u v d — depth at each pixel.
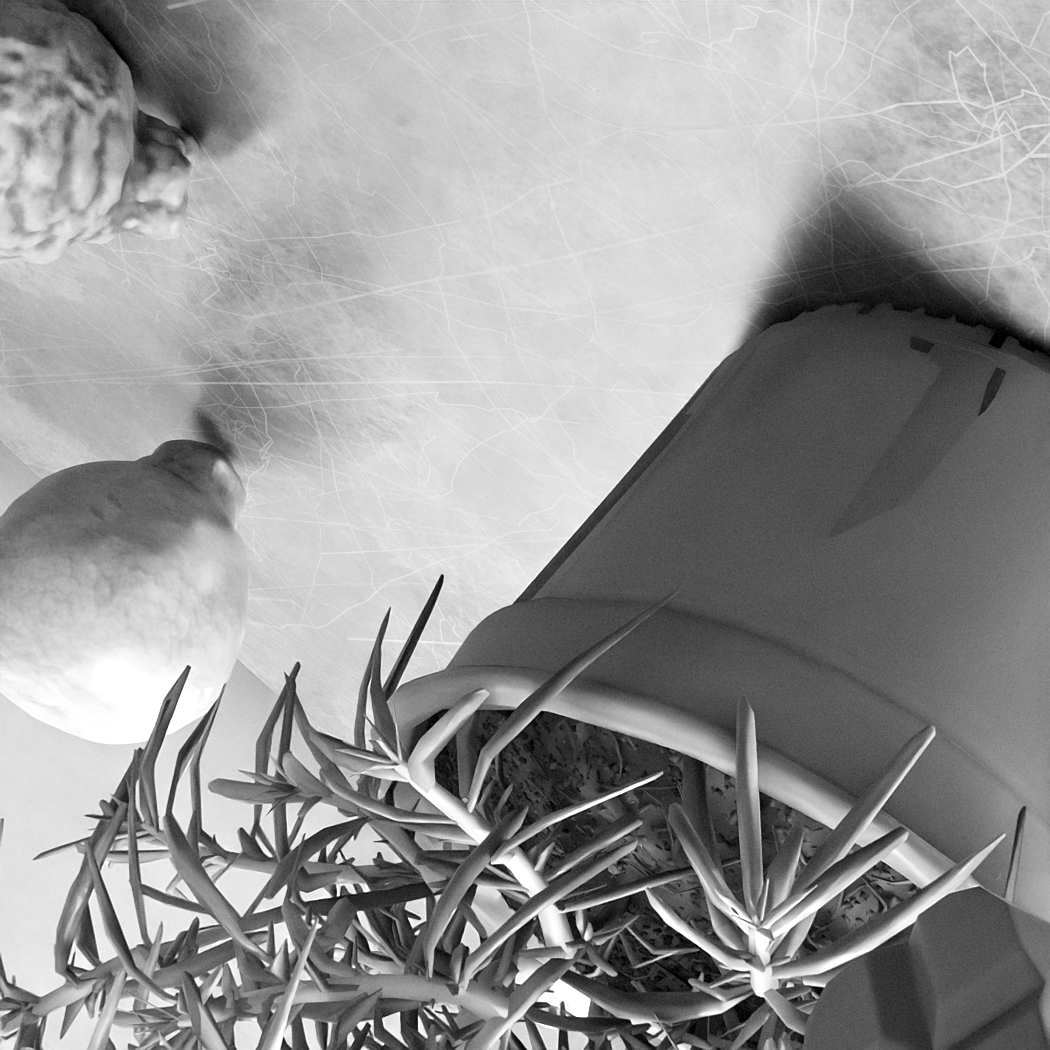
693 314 0.376
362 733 0.319
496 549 0.487
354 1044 0.295
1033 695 0.298
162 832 0.338
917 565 0.301
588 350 0.402
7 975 0.596
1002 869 0.281
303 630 0.586
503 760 0.312
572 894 0.287
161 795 0.635
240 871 0.647
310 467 0.503
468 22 0.344
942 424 0.318
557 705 0.287
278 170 0.408
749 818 0.263
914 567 0.301
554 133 0.355
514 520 0.471
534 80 0.347
